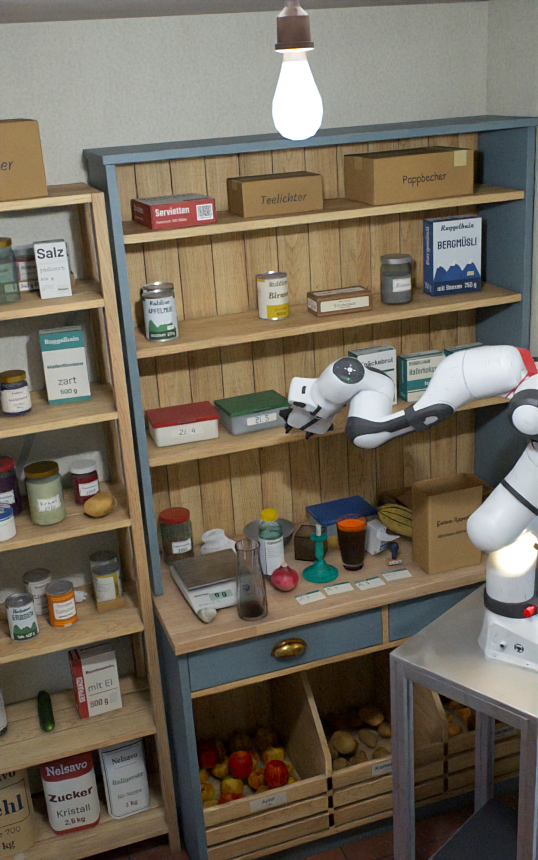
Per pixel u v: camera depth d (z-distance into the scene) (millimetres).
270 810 2761
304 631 2599
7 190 2230
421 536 2701
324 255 2812
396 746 2404
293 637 2593
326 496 3064
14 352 2620
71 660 2773
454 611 2480
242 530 3002
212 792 2956
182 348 2494
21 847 2847
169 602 2648
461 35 2761
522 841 2201
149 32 2484
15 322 2596
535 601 2247
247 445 2641
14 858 2824
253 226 2457
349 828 2871
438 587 2672
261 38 2581
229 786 2963
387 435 2161
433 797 2946
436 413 2084
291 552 2877
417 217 2872
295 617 2546
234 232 2702
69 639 2614
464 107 2832
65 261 2377
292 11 1115
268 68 2611
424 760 2886
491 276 2919
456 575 2690
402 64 2730
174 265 2675
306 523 3054
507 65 2720
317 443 2995
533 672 2216
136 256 2633
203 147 2332
